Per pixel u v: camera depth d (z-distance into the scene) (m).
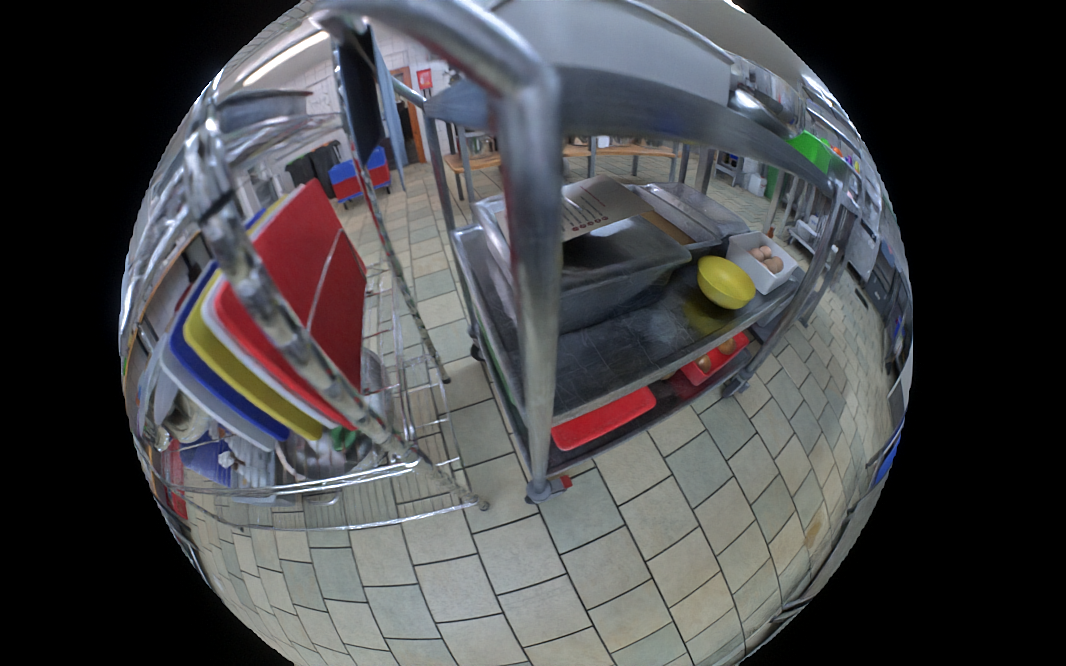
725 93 0.124
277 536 0.544
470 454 0.812
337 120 2.380
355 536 0.615
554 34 0.081
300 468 0.475
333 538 0.596
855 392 0.623
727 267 0.435
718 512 0.578
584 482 0.727
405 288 0.662
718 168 2.579
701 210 0.542
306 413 0.298
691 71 0.106
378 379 0.694
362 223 2.095
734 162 2.433
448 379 0.989
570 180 2.294
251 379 0.212
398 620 0.430
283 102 0.162
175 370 0.129
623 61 0.098
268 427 0.269
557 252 0.119
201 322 0.144
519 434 0.617
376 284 1.436
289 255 0.266
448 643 0.389
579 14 0.068
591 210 0.369
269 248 0.222
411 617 0.445
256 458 0.554
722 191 2.332
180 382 0.135
